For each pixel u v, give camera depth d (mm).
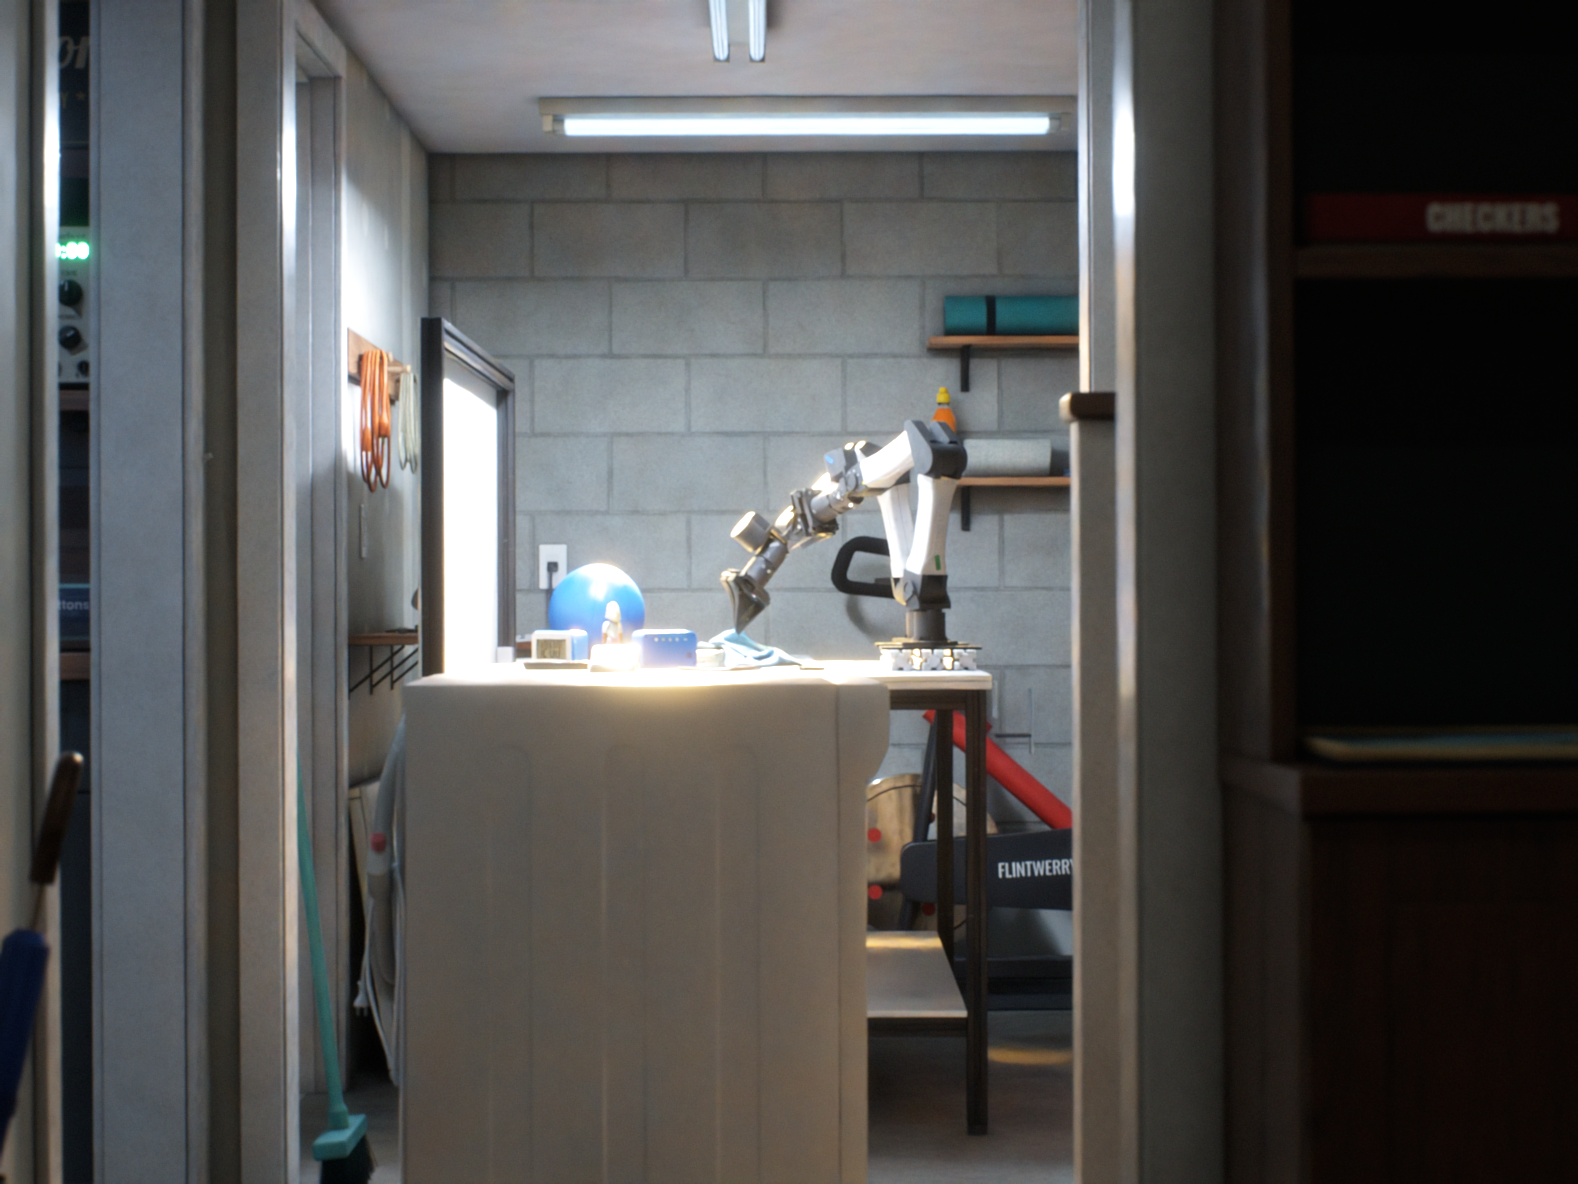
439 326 5827
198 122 4745
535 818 4160
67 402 4963
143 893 4692
